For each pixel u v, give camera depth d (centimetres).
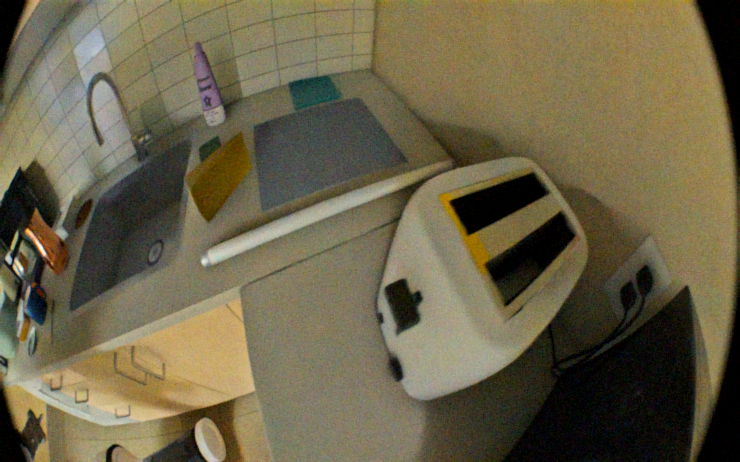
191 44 45.5
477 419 24.5
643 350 8.6
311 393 26.1
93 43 21.0
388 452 22.7
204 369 52.7
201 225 38.4
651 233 12.7
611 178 19.1
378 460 22.2
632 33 8.4
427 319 16.9
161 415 67.5
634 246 16.1
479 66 39.2
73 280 24.5
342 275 35.5
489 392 26.4
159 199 58.1
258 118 59.1
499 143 40.7
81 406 29.9
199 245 36.0
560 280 14.8
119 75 34.0
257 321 30.4
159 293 29.8
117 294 27.4
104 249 41.1
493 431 23.3
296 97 64.0
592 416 11.3
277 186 44.5
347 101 65.1
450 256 15.6
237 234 38.0
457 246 16.1
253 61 60.5
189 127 58.0
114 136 42.5
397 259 20.8
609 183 19.6
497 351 12.2
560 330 30.8
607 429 8.0
